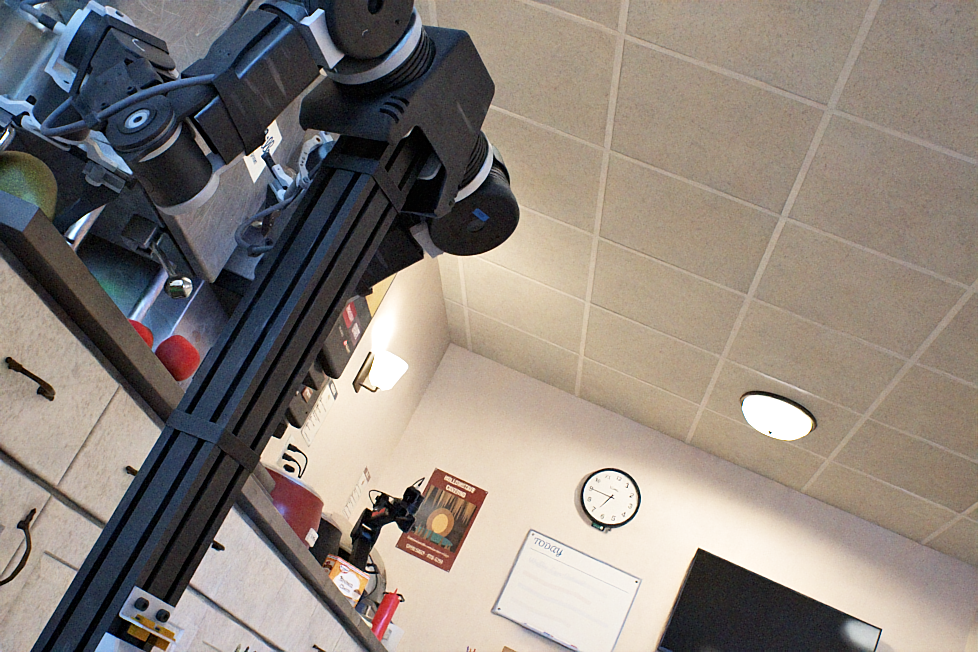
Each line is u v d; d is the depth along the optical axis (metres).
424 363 5.820
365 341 4.720
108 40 1.019
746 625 5.467
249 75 0.953
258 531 2.244
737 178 3.635
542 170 4.139
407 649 5.564
